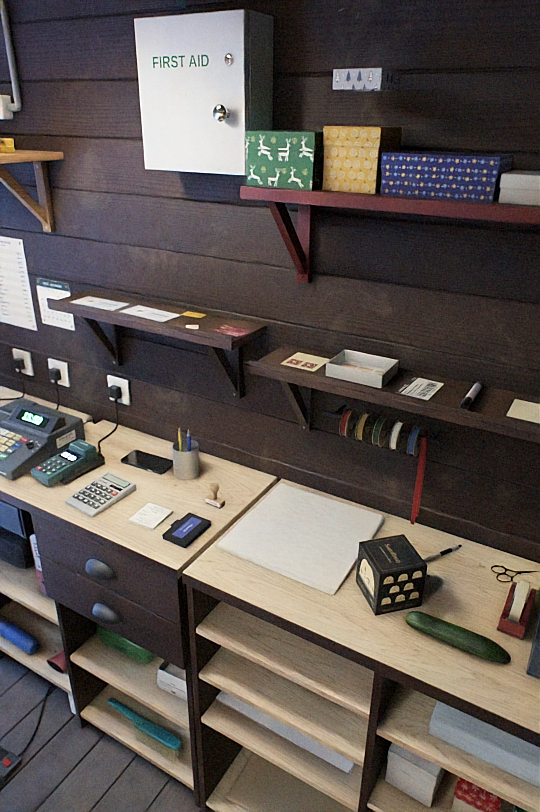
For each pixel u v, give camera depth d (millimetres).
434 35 1089
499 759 1130
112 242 1684
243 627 1403
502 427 1115
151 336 1734
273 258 1431
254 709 1532
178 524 1456
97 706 1940
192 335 1436
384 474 1495
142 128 1353
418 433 1318
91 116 1554
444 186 1016
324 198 1098
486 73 1070
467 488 1391
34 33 1551
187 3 1308
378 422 1362
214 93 1231
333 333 1423
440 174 1011
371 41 1147
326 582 1280
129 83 1459
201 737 1562
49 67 1566
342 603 1244
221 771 1729
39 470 1622
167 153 1343
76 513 1515
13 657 2029
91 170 1621
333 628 1183
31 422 1760
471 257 1198
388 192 1067
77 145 1614
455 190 1010
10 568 1969
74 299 1695
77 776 1813
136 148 1519
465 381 1299
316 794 1692
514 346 1219
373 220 1273
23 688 2089
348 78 1040
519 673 1092
